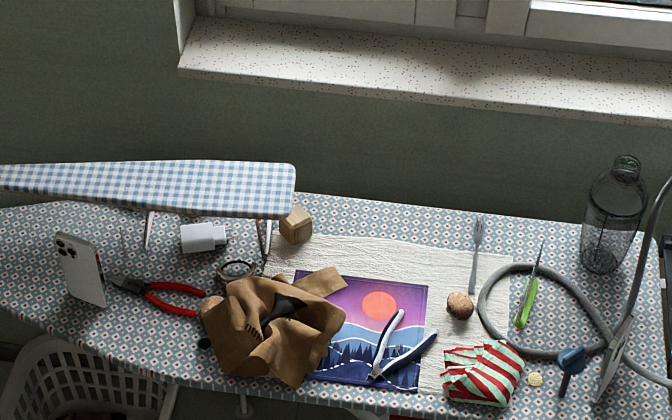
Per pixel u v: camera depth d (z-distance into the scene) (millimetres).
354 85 1838
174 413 2597
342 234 1783
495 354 1610
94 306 1682
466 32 1894
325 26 1930
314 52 1892
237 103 1948
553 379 1601
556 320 1671
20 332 2607
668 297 1737
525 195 2011
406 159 1988
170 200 1673
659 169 1914
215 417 2591
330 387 1588
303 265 1738
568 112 1810
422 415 1566
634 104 1811
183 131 2020
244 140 2014
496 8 1808
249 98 1934
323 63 1873
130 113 2006
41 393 2630
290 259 1746
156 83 1941
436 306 1686
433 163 1986
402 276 1725
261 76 1852
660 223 2013
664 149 1878
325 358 1618
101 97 1987
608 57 1890
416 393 1583
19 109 2042
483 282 1718
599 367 1615
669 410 1570
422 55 1889
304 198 1835
